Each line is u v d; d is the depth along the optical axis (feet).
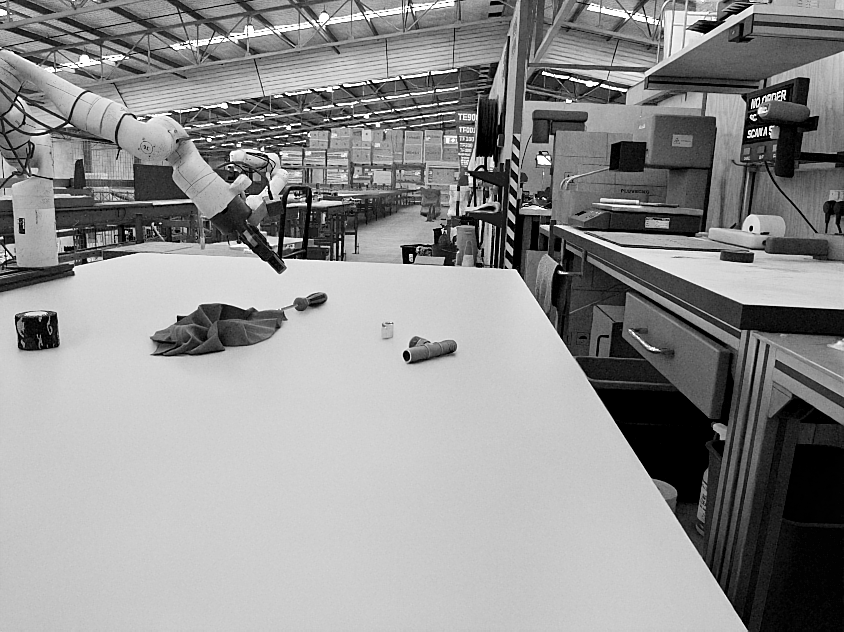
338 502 1.698
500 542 1.533
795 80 4.466
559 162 9.208
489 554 1.480
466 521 1.626
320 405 2.435
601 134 9.147
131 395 2.451
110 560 1.385
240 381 2.683
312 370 2.883
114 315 3.841
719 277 3.021
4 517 1.531
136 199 22.226
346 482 1.815
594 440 2.192
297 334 3.548
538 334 3.781
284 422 2.248
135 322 3.679
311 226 34.154
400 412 2.395
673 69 6.193
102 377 2.653
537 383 2.820
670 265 3.454
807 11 4.113
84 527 1.511
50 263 4.978
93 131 3.653
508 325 3.998
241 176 3.931
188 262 6.376
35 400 2.345
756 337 2.226
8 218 13.253
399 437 2.157
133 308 4.066
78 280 5.059
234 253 10.777
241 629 1.191
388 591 1.329
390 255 29.960
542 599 1.319
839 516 3.923
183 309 4.096
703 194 7.242
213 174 3.863
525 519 1.646
